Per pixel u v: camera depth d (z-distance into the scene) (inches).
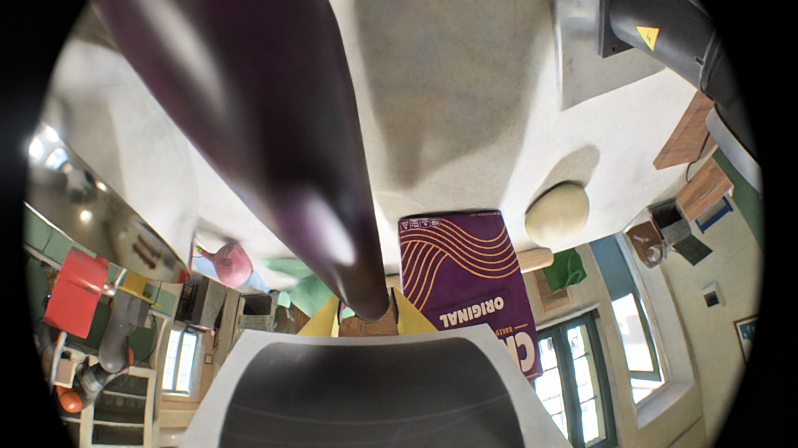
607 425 29.10
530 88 4.86
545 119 5.72
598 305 45.74
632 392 27.78
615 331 40.01
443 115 5.94
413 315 4.52
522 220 11.44
